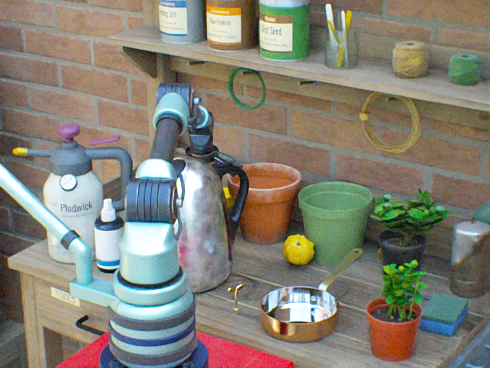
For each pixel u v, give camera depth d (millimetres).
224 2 2233
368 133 2235
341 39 2152
